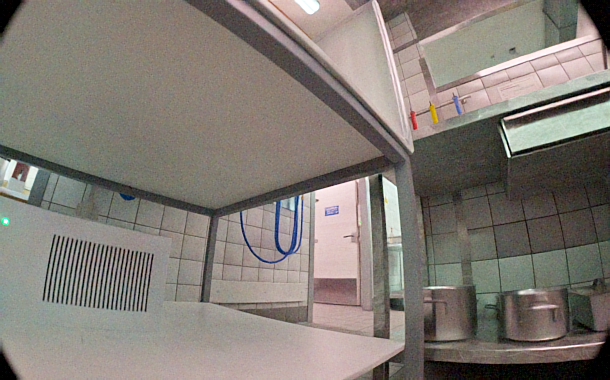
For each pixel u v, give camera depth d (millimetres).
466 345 526
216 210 1344
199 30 340
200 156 756
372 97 863
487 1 1234
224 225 1659
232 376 318
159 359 336
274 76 440
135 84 444
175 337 485
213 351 428
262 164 800
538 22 1933
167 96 487
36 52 314
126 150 717
